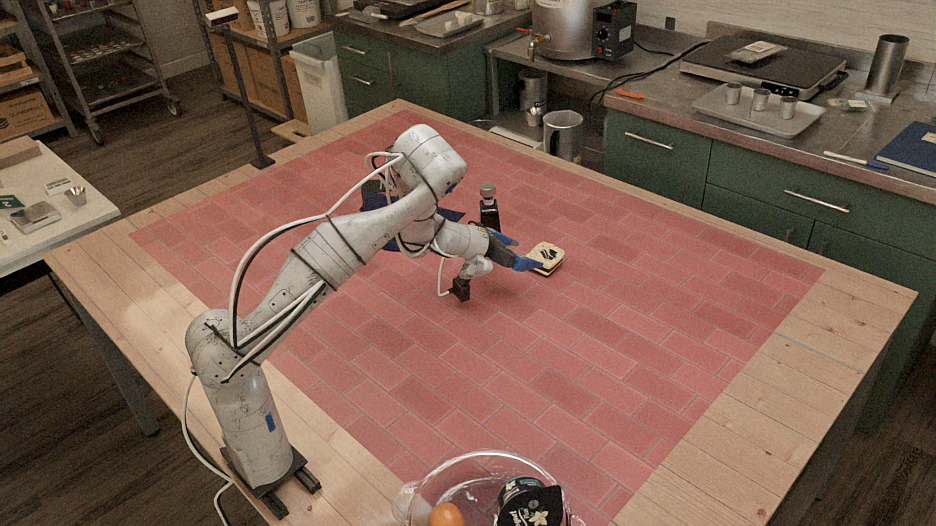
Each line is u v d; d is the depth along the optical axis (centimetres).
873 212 166.2
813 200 171.4
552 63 245.8
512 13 278.2
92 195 207.9
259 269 168.6
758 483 110.9
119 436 224.0
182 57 503.1
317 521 110.5
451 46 254.9
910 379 222.0
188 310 157.3
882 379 185.8
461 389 131.9
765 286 150.9
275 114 409.3
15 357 259.1
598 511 108.7
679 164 200.8
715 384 128.7
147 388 213.8
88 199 206.0
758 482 111.1
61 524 198.0
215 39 427.5
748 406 124.0
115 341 150.0
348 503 112.9
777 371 130.4
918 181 155.0
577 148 231.6
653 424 122.0
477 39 263.5
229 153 390.7
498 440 121.4
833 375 128.7
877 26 201.2
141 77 440.2
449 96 264.6
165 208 196.3
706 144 191.0
